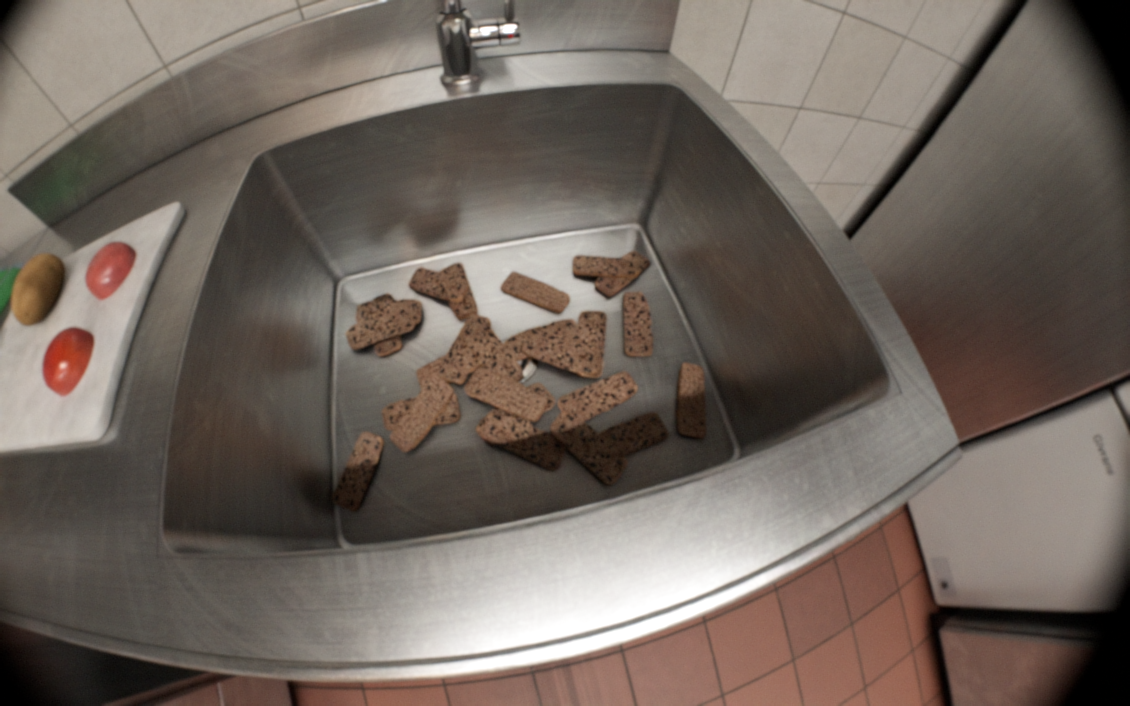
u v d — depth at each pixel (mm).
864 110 547
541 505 397
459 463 418
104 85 230
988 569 555
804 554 152
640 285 534
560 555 158
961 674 506
